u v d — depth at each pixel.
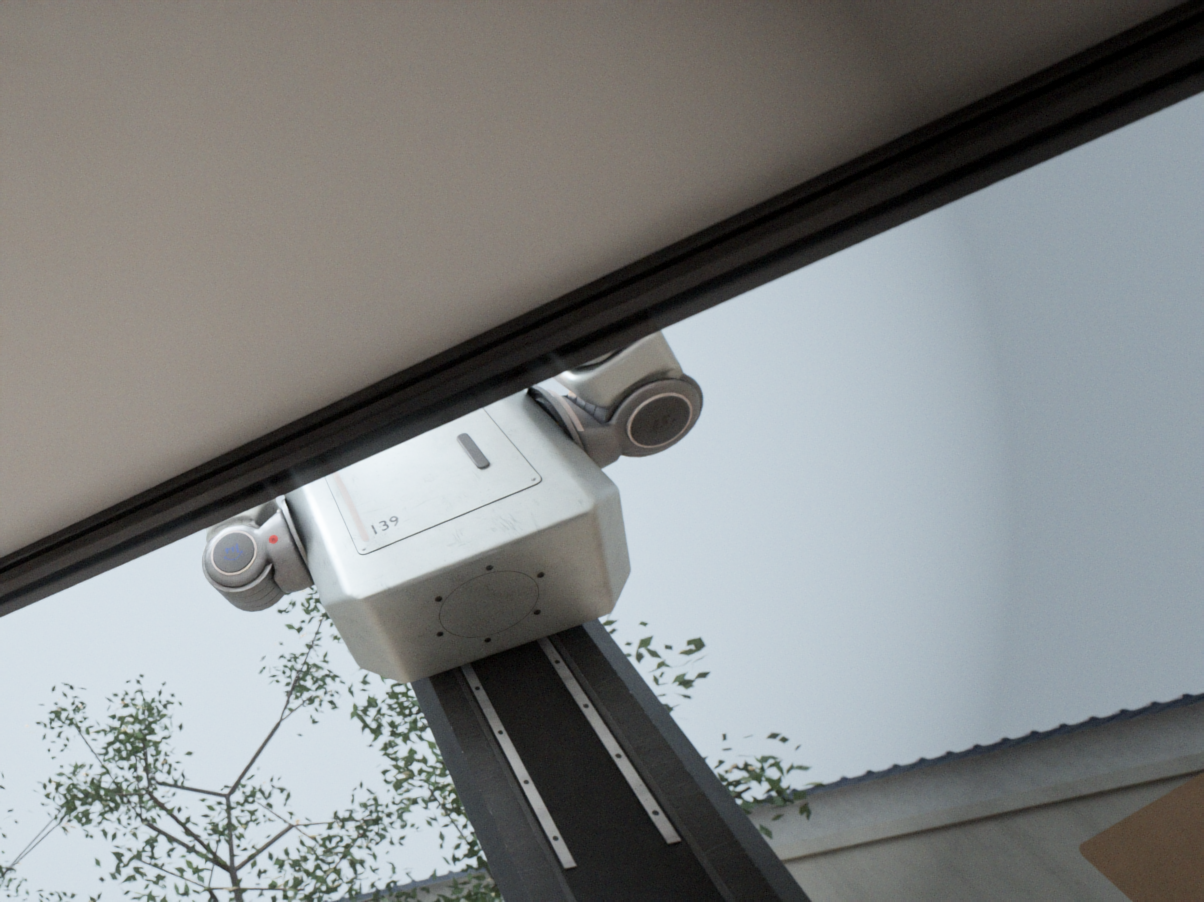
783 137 0.419
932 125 0.412
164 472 0.565
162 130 0.409
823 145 0.423
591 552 0.716
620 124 0.413
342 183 0.430
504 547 0.710
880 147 0.421
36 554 0.601
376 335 0.494
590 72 0.395
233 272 0.463
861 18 0.382
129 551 0.571
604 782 0.693
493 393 0.485
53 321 0.482
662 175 0.431
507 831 0.709
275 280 0.467
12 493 0.575
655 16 0.380
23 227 0.442
